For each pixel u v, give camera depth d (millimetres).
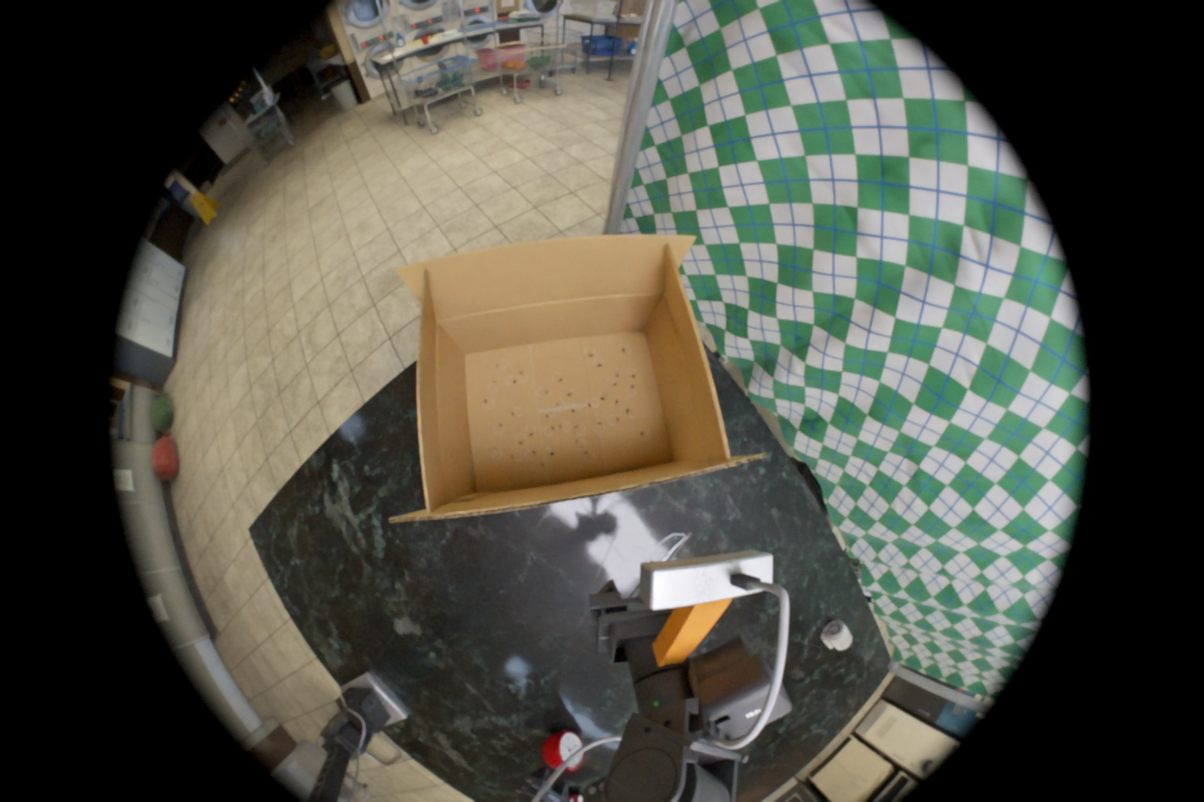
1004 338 122
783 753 414
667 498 549
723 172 316
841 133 165
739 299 496
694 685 149
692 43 184
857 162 176
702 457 427
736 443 589
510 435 532
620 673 462
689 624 156
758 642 500
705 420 364
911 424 292
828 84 127
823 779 819
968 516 221
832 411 448
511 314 450
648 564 160
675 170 387
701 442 425
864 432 388
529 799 226
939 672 295
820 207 257
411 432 517
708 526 547
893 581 444
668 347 494
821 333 376
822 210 258
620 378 578
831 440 473
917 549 355
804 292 355
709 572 150
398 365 1390
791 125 198
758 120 218
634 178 468
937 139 81
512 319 466
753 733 77
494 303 407
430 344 339
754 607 518
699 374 342
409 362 1401
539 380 564
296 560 413
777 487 580
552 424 549
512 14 1260
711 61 193
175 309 1009
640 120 324
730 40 151
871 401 357
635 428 561
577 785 366
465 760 355
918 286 196
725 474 572
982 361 160
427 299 308
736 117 236
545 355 575
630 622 222
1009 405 133
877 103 107
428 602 452
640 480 290
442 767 335
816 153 207
